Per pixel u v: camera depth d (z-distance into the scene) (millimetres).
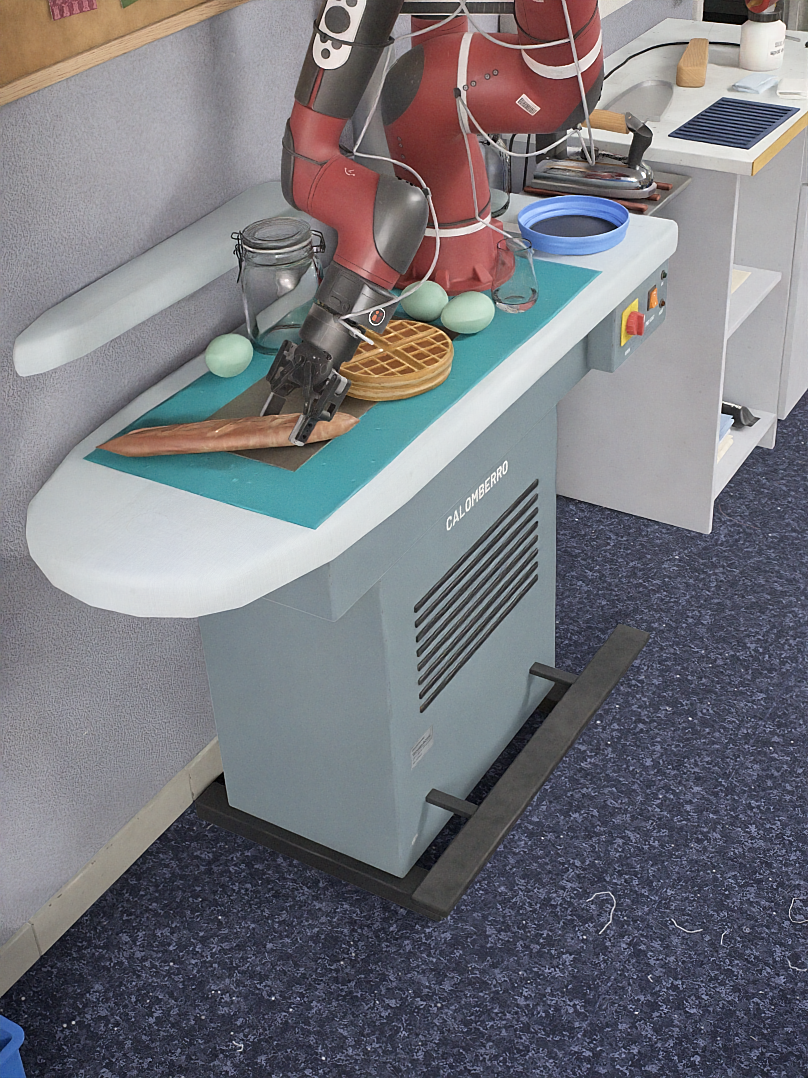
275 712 2343
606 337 2344
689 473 3178
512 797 2359
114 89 1999
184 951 2347
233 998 2266
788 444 3534
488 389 1975
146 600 1658
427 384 1957
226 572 1655
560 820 2543
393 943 2338
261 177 2338
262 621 2240
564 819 2544
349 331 1810
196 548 1692
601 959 2290
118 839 2454
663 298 2485
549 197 2630
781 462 3468
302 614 2181
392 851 2369
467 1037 2184
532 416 2258
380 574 1959
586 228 2393
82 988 2297
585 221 2421
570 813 2555
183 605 1657
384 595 2073
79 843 2381
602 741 2703
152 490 1803
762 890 2388
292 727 2339
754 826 2506
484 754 2560
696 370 3036
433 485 2026
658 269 2428
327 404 1953
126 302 1953
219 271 2094
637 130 2553
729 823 2515
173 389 2018
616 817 2541
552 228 2402
